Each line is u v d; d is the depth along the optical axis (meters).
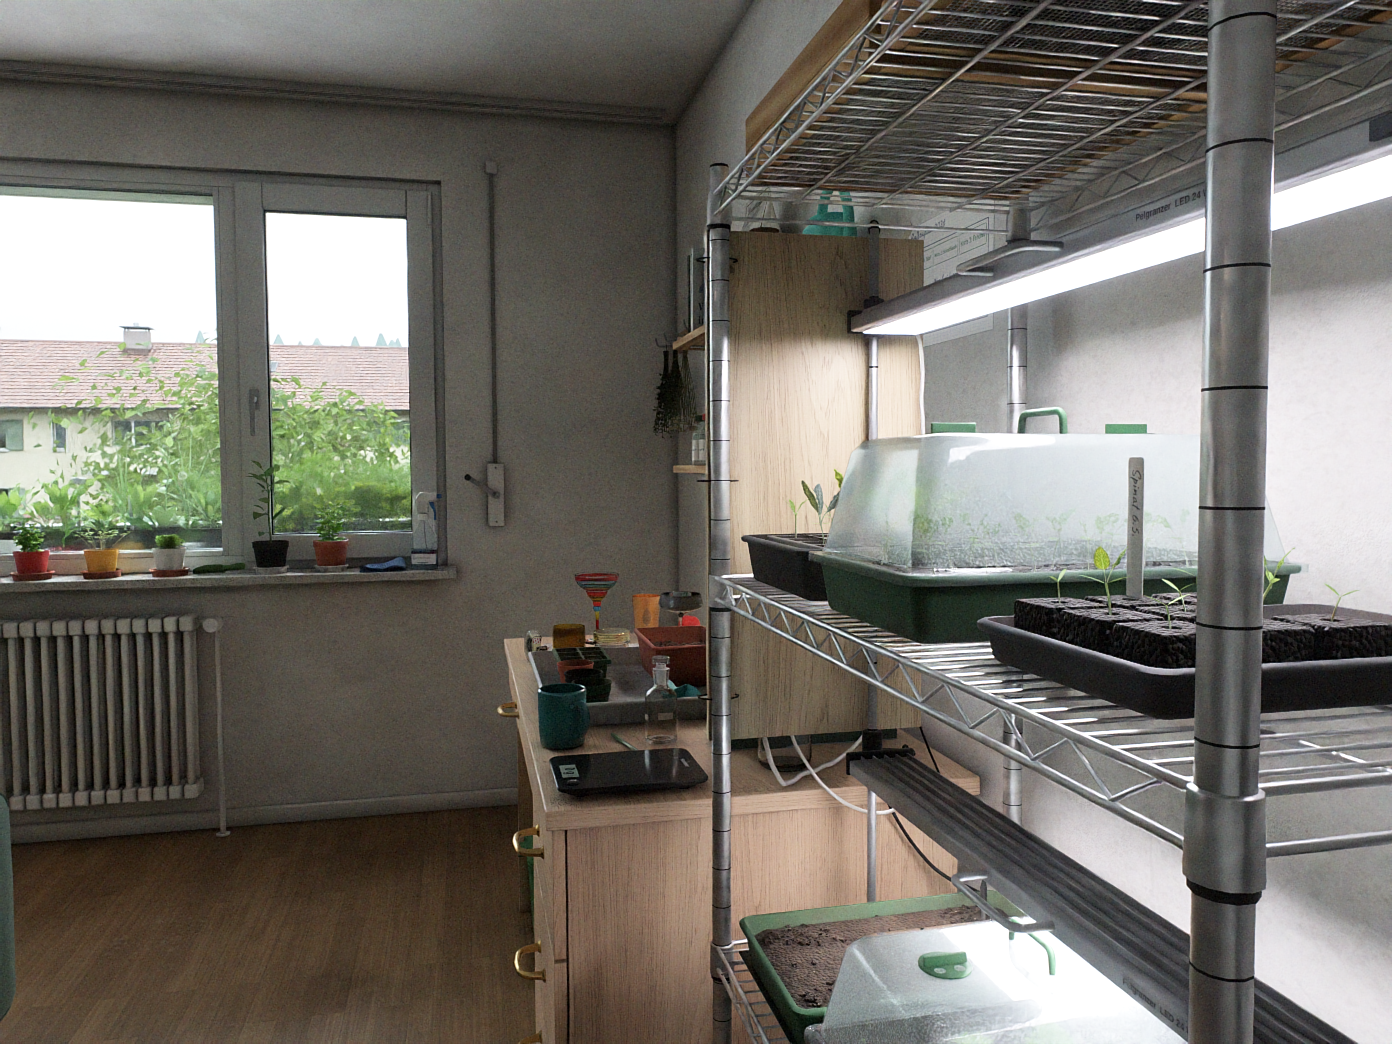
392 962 2.458
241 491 3.395
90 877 2.978
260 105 3.315
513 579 3.571
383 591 3.474
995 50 0.829
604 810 1.375
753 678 1.311
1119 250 0.773
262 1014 2.227
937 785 1.181
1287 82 0.950
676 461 3.682
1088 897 0.870
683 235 3.519
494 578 3.556
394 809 3.506
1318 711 0.927
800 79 1.017
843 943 1.193
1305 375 0.935
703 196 3.223
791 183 1.215
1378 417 0.861
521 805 2.717
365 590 3.461
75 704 3.170
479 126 3.472
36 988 2.344
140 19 2.737
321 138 3.361
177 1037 2.139
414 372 3.481
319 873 2.999
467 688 3.553
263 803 3.420
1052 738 1.349
